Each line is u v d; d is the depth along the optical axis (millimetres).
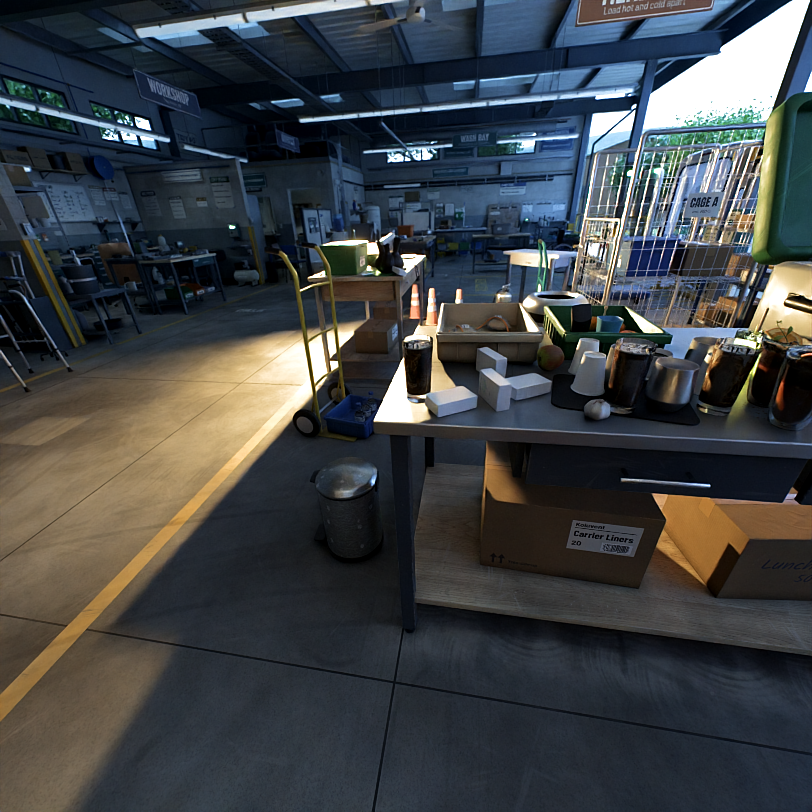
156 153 8088
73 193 6665
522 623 1252
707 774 904
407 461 892
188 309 6148
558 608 1106
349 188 10975
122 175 7599
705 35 6577
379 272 2838
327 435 2376
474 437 793
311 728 1016
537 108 10649
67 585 1456
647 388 805
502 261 8677
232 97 8217
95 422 2677
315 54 7134
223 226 7843
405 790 899
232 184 7418
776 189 958
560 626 1238
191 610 1341
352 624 1272
